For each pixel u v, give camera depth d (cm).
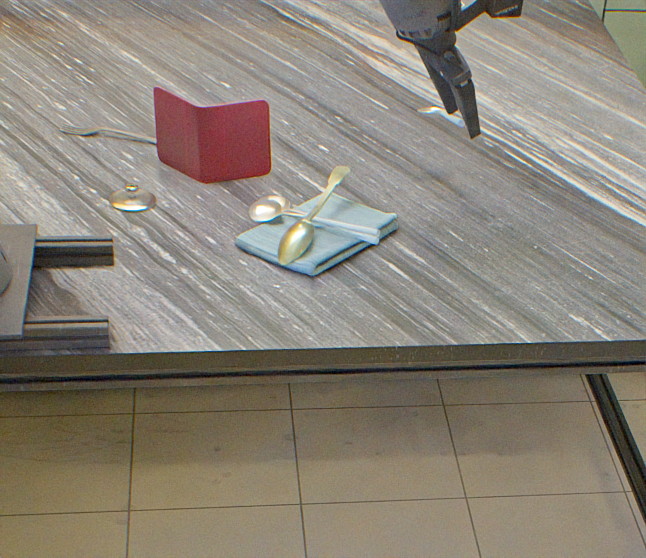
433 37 191.0
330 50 261.7
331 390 316.0
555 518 286.8
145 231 203.6
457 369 190.6
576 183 226.5
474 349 187.5
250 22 269.5
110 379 182.5
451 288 197.7
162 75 247.0
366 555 273.5
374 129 236.5
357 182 220.8
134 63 250.1
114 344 180.3
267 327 186.2
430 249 205.9
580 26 281.4
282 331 185.7
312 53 260.0
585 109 249.6
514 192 222.3
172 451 294.3
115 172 217.2
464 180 224.2
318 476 291.5
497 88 253.9
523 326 191.3
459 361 188.4
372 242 200.3
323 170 223.2
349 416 308.8
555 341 189.0
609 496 293.8
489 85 254.7
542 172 228.6
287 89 246.5
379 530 279.6
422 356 186.8
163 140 218.3
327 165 224.6
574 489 294.7
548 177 227.4
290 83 248.6
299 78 250.6
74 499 279.8
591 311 195.8
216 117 211.0
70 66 247.0
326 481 290.4
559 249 209.0
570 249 209.2
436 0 184.7
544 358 190.3
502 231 211.9
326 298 193.1
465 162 229.3
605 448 306.9
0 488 280.7
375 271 199.8
